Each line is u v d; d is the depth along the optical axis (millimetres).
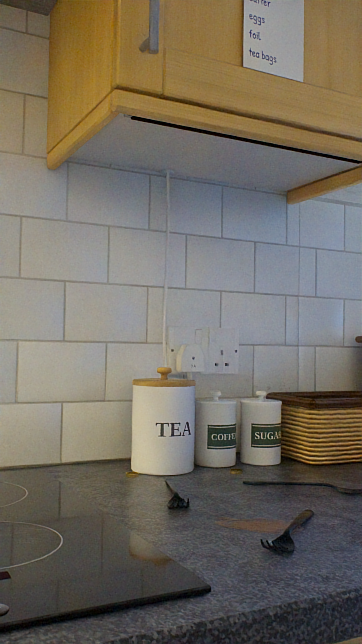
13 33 1012
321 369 1282
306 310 1269
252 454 1054
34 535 627
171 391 960
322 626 497
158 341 1115
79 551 581
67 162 1049
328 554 604
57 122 978
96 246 1067
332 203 1309
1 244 994
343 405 1065
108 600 471
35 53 1028
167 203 1111
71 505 746
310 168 1089
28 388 1007
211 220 1172
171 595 487
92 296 1061
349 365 1317
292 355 1250
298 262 1263
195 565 567
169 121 800
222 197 1187
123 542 609
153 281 1114
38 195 1023
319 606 496
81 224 1056
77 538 619
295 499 821
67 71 938
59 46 982
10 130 1006
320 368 1281
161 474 954
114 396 1074
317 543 637
